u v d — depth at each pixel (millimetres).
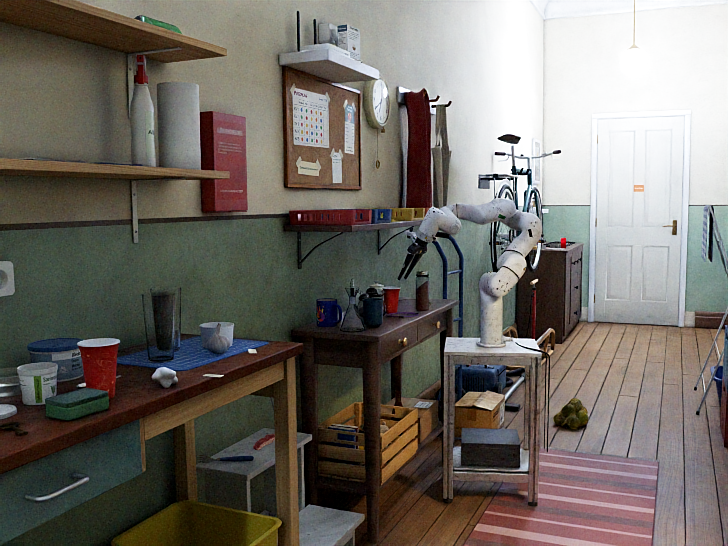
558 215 7564
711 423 4042
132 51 1838
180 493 2064
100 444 1264
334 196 3025
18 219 1569
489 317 3016
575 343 6407
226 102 2284
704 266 7041
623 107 7198
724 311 7007
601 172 7348
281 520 1932
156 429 1419
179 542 2012
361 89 3242
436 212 2875
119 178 1823
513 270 2934
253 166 2443
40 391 1321
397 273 3734
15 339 1571
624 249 7337
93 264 1782
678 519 2821
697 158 6970
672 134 7041
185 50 1840
